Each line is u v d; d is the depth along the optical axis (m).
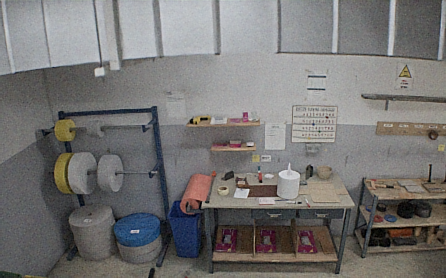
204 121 3.213
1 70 0.960
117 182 3.279
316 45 0.853
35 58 0.935
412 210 3.204
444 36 0.786
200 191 3.167
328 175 3.262
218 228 3.732
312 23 0.828
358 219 3.658
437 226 3.603
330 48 0.852
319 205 2.848
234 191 3.163
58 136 3.011
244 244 3.423
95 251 3.500
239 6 0.828
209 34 0.869
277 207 2.888
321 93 3.092
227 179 3.394
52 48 0.917
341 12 0.806
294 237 3.308
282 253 3.260
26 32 0.899
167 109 3.313
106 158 3.134
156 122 3.332
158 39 0.881
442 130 3.083
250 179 3.386
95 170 3.438
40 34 0.900
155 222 3.599
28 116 3.032
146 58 1.138
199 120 3.207
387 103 3.052
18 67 0.951
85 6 0.857
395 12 0.781
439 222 3.127
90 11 0.862
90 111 3.362
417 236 3.477
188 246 3.489
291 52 0.912
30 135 3.078
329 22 0.822
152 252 3.510
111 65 0.902
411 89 2.964
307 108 3.159
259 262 3.211
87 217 3.514
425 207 3.237
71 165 3.083
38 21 0.882
